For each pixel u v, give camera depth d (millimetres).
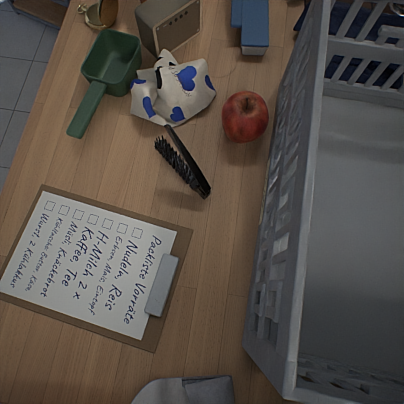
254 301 360
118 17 541
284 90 452
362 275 403
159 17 447
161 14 449
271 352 239
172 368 380
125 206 441
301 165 255
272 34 527
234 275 412
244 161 459
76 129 431
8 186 451
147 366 381
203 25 534
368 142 459
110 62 509
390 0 325
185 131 475
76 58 516
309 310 391
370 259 409
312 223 424
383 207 430
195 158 461
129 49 499
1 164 1400
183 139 471
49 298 401
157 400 364
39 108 489
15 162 462
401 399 250
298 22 507
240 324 394
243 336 381
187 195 445
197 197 444
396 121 468
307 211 230
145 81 453
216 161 460
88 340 390
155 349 384
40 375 379
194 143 469
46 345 389
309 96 272
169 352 385
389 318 388
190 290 406
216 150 465
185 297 404
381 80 472
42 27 1626
